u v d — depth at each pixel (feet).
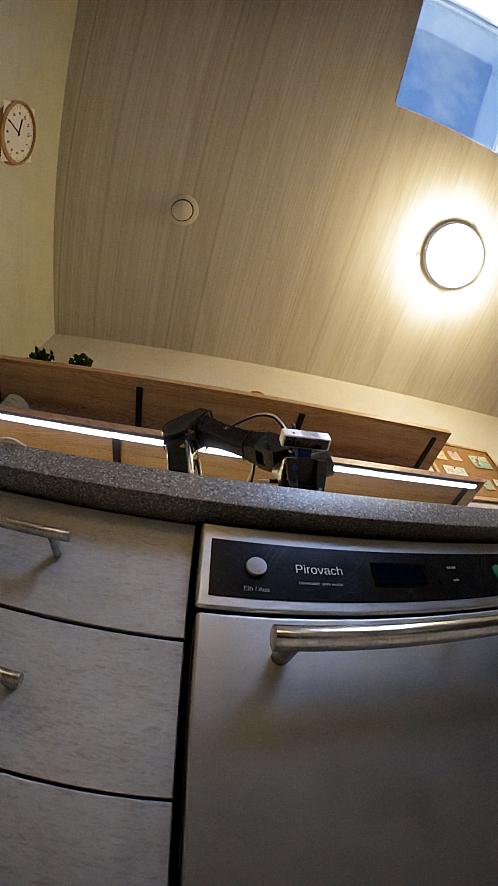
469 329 6.517
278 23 3.386
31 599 0.940
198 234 5.497
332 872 0.472
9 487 1.238
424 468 5.247
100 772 0.617
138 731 0.727
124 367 5.900
